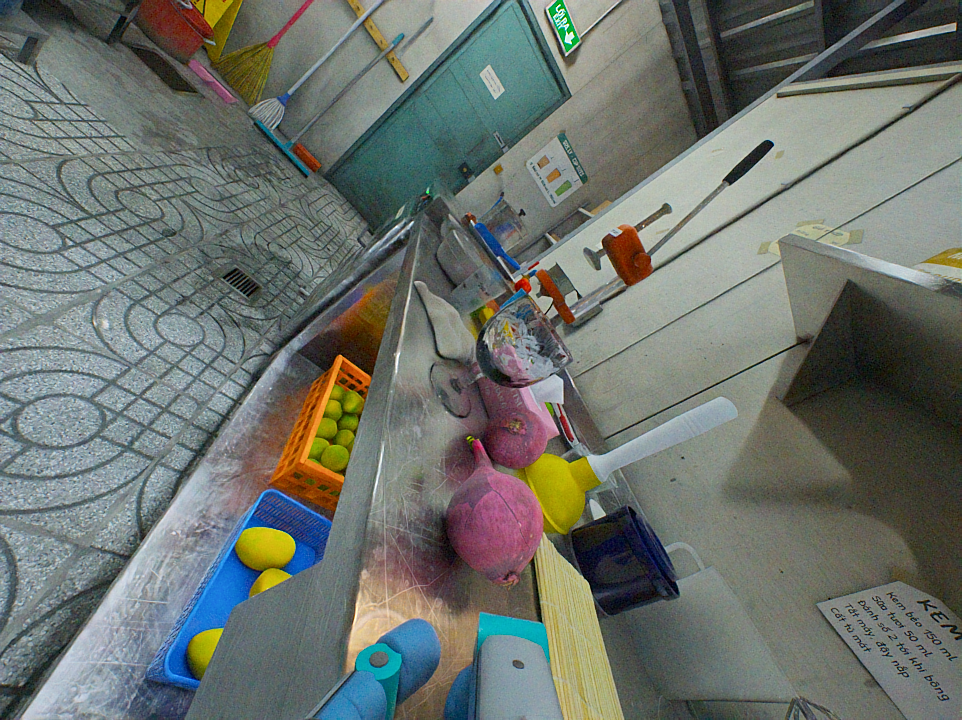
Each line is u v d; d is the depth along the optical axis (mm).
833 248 508
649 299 1048
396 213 1351
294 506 752
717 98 2478
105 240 1025
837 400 597
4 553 577
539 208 3138
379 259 1081
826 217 852
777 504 556
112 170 1186
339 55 2420
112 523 701
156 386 913
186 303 1128
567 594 331
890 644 408
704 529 593
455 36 2411
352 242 2562
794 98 1272
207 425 963
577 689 258
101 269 968
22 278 809
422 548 221
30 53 1128
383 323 1216
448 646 194
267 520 774
